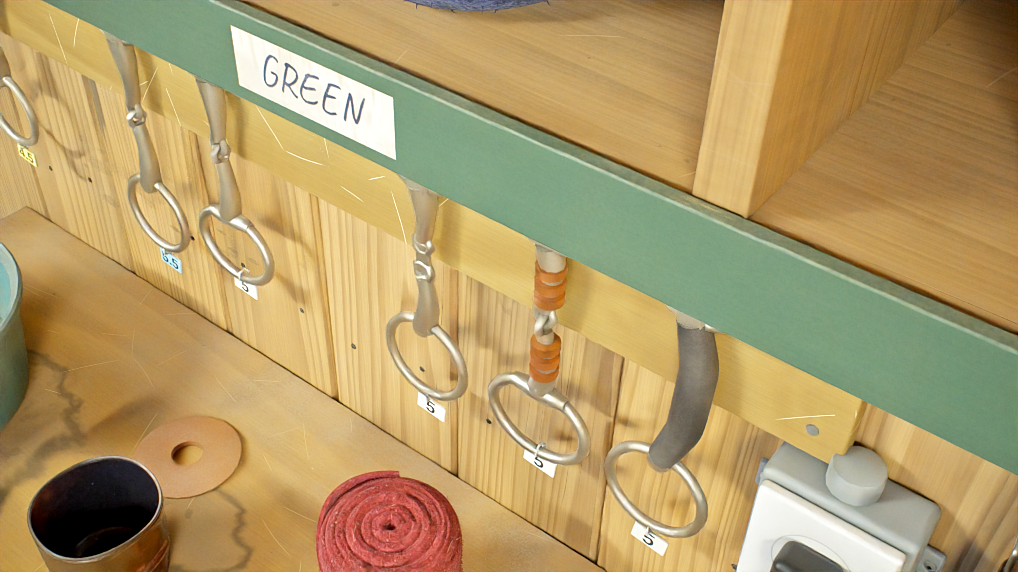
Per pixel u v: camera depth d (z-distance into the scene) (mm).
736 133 263
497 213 320
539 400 709
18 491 873
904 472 603
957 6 369
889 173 296
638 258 294
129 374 975
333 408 952
